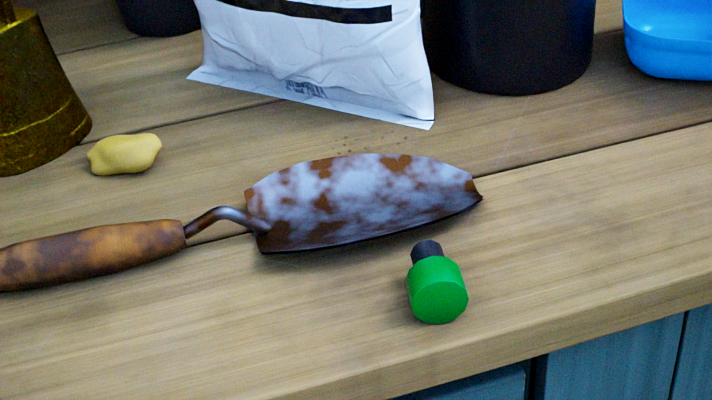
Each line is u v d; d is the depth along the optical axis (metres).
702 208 0.680
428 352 0.591
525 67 0.777
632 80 0.806
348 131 0.765
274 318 0.616
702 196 0.690
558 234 0.666
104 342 0.605
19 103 0.722
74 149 0.762
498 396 0.668
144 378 0.582
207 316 0.619
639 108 0.775
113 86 0.829
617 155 0.730
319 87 0.785
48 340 0.607
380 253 0.658
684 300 0.641
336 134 0.763
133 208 0.703
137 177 0.731
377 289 0.632
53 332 0.613
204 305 0.627
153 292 0.637
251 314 0.619
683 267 0.636
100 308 0.628
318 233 0.668
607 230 0.667
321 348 0.596
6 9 0.697
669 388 0.727
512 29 0.759
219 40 0.793
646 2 0.849
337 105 0.792
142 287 0.641
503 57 0.773
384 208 0.687
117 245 0.636
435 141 0.751
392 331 0.604
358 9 0.719
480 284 0.632
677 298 0.637
